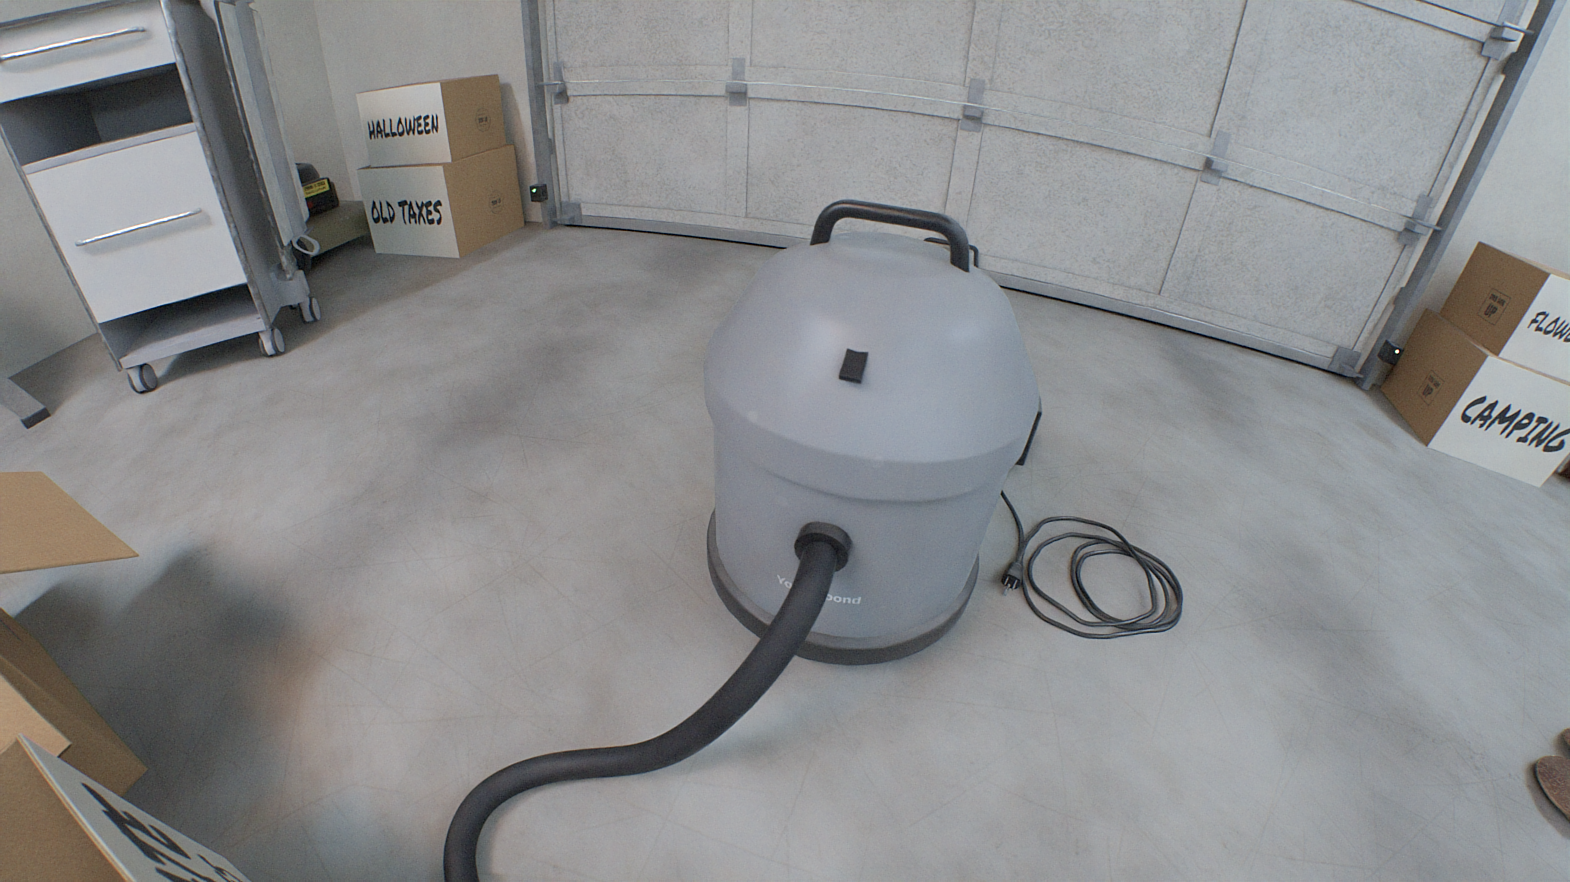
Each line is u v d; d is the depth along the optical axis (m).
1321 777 0.538
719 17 1.512
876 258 0.511
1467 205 1.025
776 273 0.528
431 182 1.679
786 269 0.526
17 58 0.649
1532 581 0.775
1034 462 1.040
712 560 0.716
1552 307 0.880
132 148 0.850
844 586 0.577
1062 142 1.434
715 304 1.526
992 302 0.502
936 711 0.649
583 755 0.552
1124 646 0.717
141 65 0.782
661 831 0.529
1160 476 1.021
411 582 0.757
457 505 0.888
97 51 0.724
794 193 1.776
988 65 1.377
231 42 0.882
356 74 1.981
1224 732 0.603
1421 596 0.762
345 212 1.862
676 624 0.739
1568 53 0.796
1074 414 1.180
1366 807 0.499
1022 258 1.664
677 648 0.710
